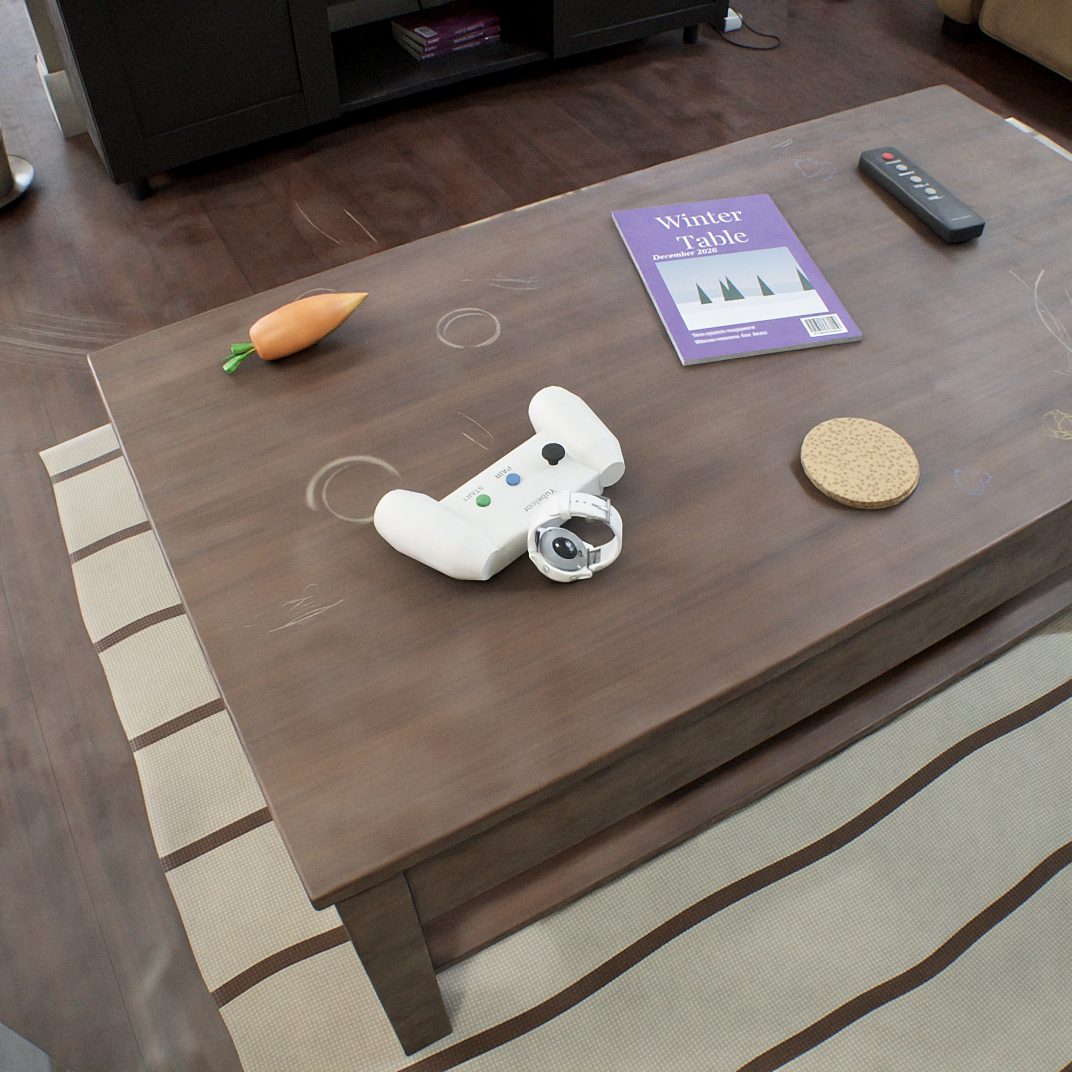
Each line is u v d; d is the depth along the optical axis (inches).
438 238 41.18
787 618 29.13
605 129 81.86
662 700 27.51
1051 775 44.97
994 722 46.81
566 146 80.16
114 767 46.15
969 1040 37.78
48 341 65.97
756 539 30.99
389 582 30.14
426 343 36.97
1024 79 88.43
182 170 79.32
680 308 37.70
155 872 42.93
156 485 32.75
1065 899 41.25
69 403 62.01
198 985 39.85
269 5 69.76
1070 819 43.56
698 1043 38.15
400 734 26.95
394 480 32.72
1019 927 40.59
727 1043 38.12
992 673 48.53
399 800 25.74
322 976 39.91
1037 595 46.18
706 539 31.02
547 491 30.73
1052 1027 37.87
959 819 43.78
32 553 54.37
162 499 32.36
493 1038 38.42
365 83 80.61
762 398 34.93
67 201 77.05
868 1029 38.26
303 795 25.84
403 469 33.02
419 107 84.78
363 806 25.64
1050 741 46.08
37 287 69.90
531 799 26.10
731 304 37.84
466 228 41.60
